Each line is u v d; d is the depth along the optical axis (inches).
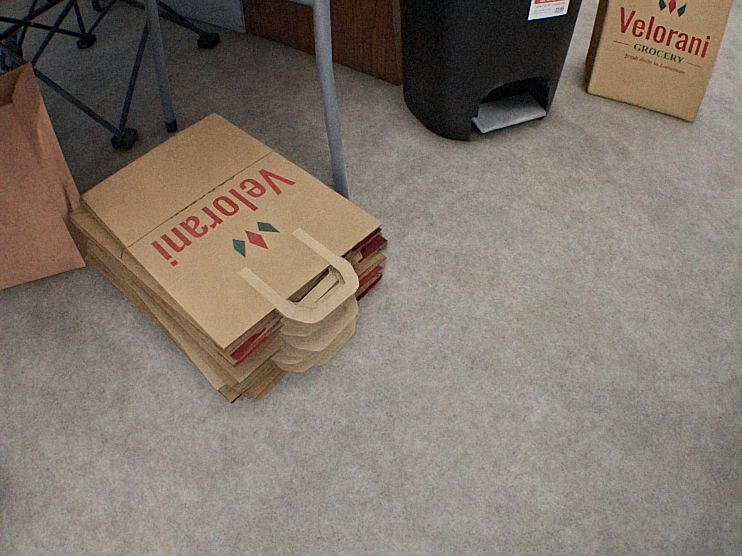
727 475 29.52
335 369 35.12
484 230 42.33
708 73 47.29
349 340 36.44
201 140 39.44
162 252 32.95
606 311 37.63
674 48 47.03
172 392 34.00
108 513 28.86
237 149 38.70
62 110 54.19
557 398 33.64
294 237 33.63
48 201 34.91
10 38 58.43
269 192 36.03
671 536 27.55
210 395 33.93
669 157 48.39
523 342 36.21
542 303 38.12
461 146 48.53
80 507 28.91
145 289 34.48
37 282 39.46
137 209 35.18
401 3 43.96
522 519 29.01
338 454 31.65
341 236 33.67
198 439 32.09
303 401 33.75
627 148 48.94
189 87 55.25
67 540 27.48
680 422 32.15
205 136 39.72
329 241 33.43
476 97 44.92
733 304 37.79
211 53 59.62
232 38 61.70
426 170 46.53
